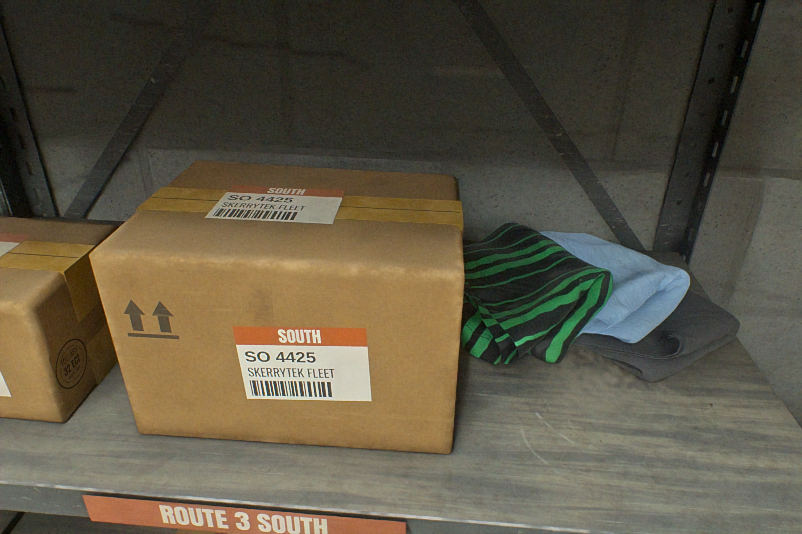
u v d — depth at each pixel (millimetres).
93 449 473
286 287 407
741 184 755
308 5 693
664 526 423
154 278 410
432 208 484
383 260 405
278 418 467
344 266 399
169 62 731
